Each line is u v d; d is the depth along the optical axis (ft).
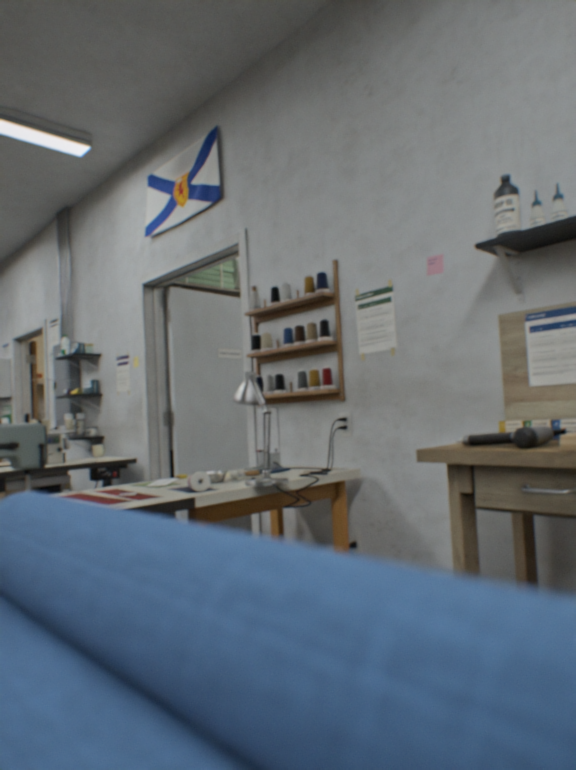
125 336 13.856
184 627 0.792
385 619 0.598
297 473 7.894
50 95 10.763
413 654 0.550
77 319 16.048
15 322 20.185
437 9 7.304
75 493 6.913
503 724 0.463
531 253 6.415
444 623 0.558
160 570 0.910
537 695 0.461
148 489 6.936
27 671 0.993
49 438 12.231
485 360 6.837
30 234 18.471
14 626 1.221
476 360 6.925
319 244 8.908
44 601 1.145
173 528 1.034
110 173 14.261
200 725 0.741
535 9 6.366
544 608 0.539
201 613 0.784
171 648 0.793
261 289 9.976
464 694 0.496
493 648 0.510
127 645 0.877
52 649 1.085
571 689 0.449
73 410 15.696
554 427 5.895
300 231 9.228
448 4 7.184
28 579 1.230
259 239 10.009
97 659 0.999
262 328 9.961
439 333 7.308
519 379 6.463
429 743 0.494
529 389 6.378
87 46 9.421
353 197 8.380
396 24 7.785
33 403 20.686
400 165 7.748
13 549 1.359
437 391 7.335
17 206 16.078
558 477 4.497
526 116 6.448
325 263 8.813
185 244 11.811
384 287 7.957
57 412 16.297
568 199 6.113
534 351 6.321
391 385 7.883
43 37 9.148
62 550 1.180
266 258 9.870
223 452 14.307
